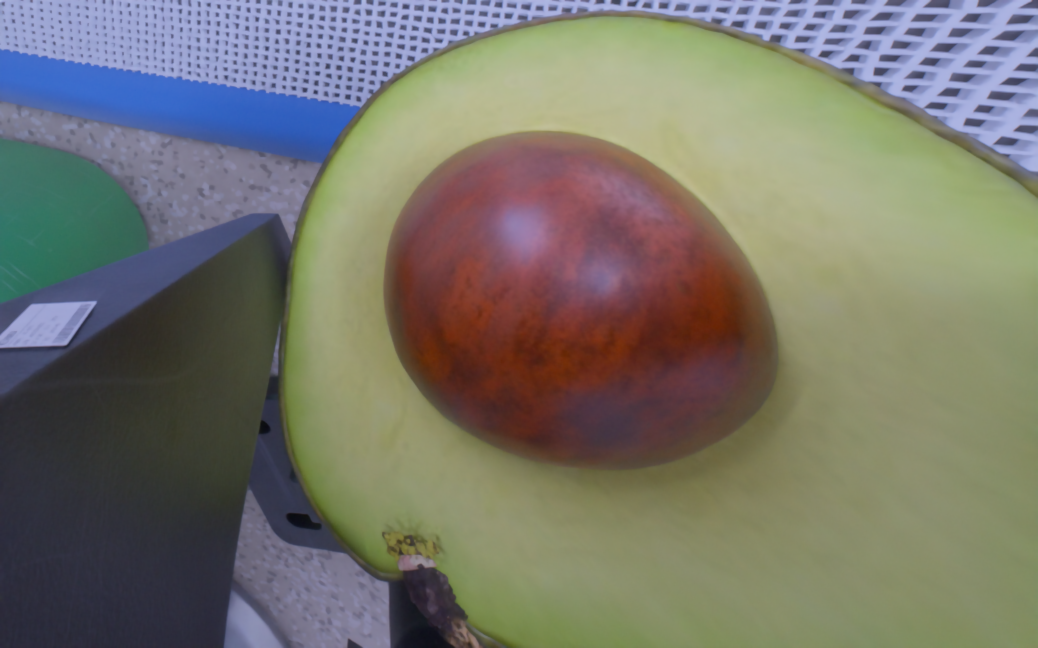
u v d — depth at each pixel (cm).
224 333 9.6
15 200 21.6
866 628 8.7
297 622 30.4
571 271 8.1
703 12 15.7
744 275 8.4
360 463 11.0
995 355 8.3
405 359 9.8
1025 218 8.3
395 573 10.6
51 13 23.0
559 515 9.7
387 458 10.8
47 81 23.9
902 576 8.6
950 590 8.5
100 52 22.5
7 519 5.5
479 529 10.1
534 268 8.3
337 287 11.6
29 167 23.6
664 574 9.2
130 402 7.3
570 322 8.1
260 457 25.9
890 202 8.6
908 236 8.5
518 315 8.3
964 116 15.1
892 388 8.5
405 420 10.8
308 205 12.1
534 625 9.8
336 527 11.1
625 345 7.9
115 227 22.9
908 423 8.5
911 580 8.5
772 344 8.3
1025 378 8.3
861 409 8.6
